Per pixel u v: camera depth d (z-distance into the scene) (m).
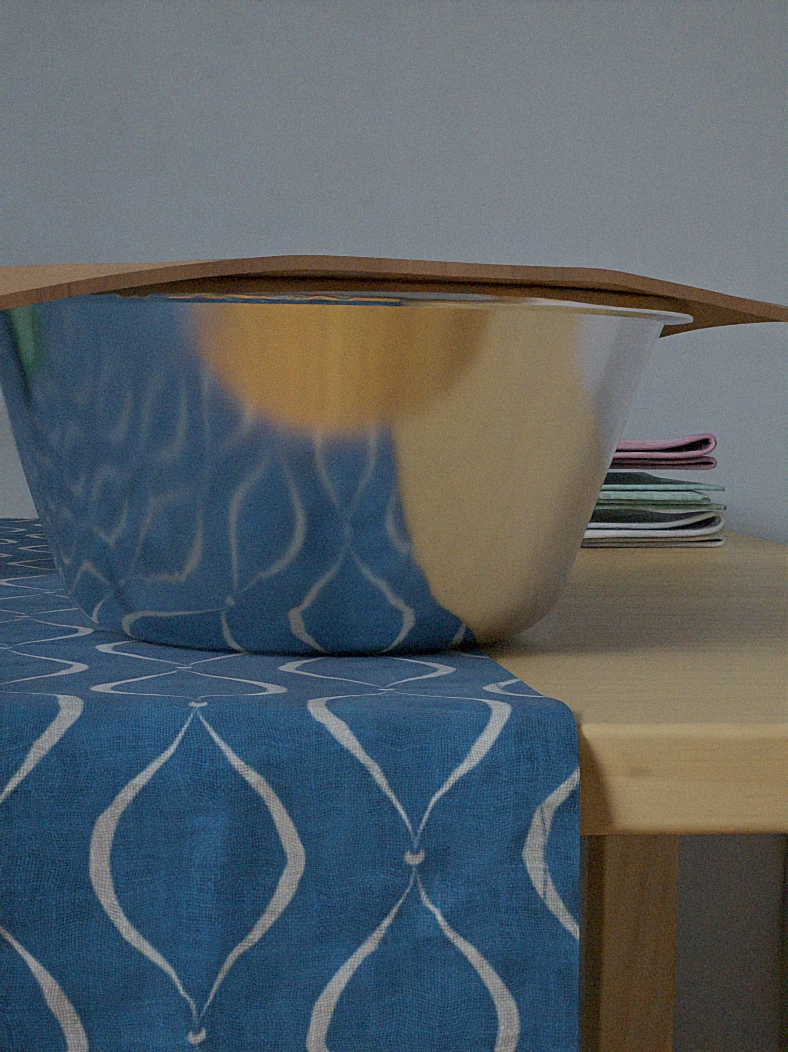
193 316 0.561
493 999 0.495
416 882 0.492
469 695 0.536
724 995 1.319
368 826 0.490
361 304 0.554
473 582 0.604
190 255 1.249
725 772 0.506
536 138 1.268
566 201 1.272
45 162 1.235
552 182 1.271
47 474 0.618
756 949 1.319
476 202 1.266
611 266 1.278
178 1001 0.488
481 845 0.493
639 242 1.279
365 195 1.258
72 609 0.725
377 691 0.541
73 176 1.238
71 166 1.237
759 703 0.540
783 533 1.302
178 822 0.486
